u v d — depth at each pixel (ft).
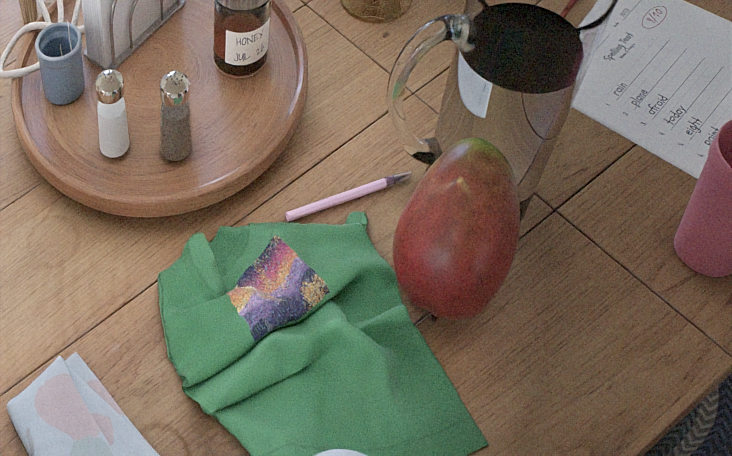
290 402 2.366
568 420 2.204
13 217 3.008
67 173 2.911
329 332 2.365
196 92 3.013
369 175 2.796
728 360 2.210
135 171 2.853
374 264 2.503
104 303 2.714
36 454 2.397
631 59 2.855
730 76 2.732
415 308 2.480
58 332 2.685
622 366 2.257
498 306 2.431
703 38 2.845
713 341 2.253
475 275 2.168
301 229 2.660
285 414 2.338
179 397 2.468
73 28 3.040
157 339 2.597
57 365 2.539
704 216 2.263
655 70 2.808
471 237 2.159
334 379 2.387
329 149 2.895
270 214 2.786
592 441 2.161
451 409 2.271
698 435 4.543
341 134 2.923
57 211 2.982
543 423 2.212
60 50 3.137
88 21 3.097
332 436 2.291
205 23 3.220
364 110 2.966
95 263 2.815
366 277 2.517
